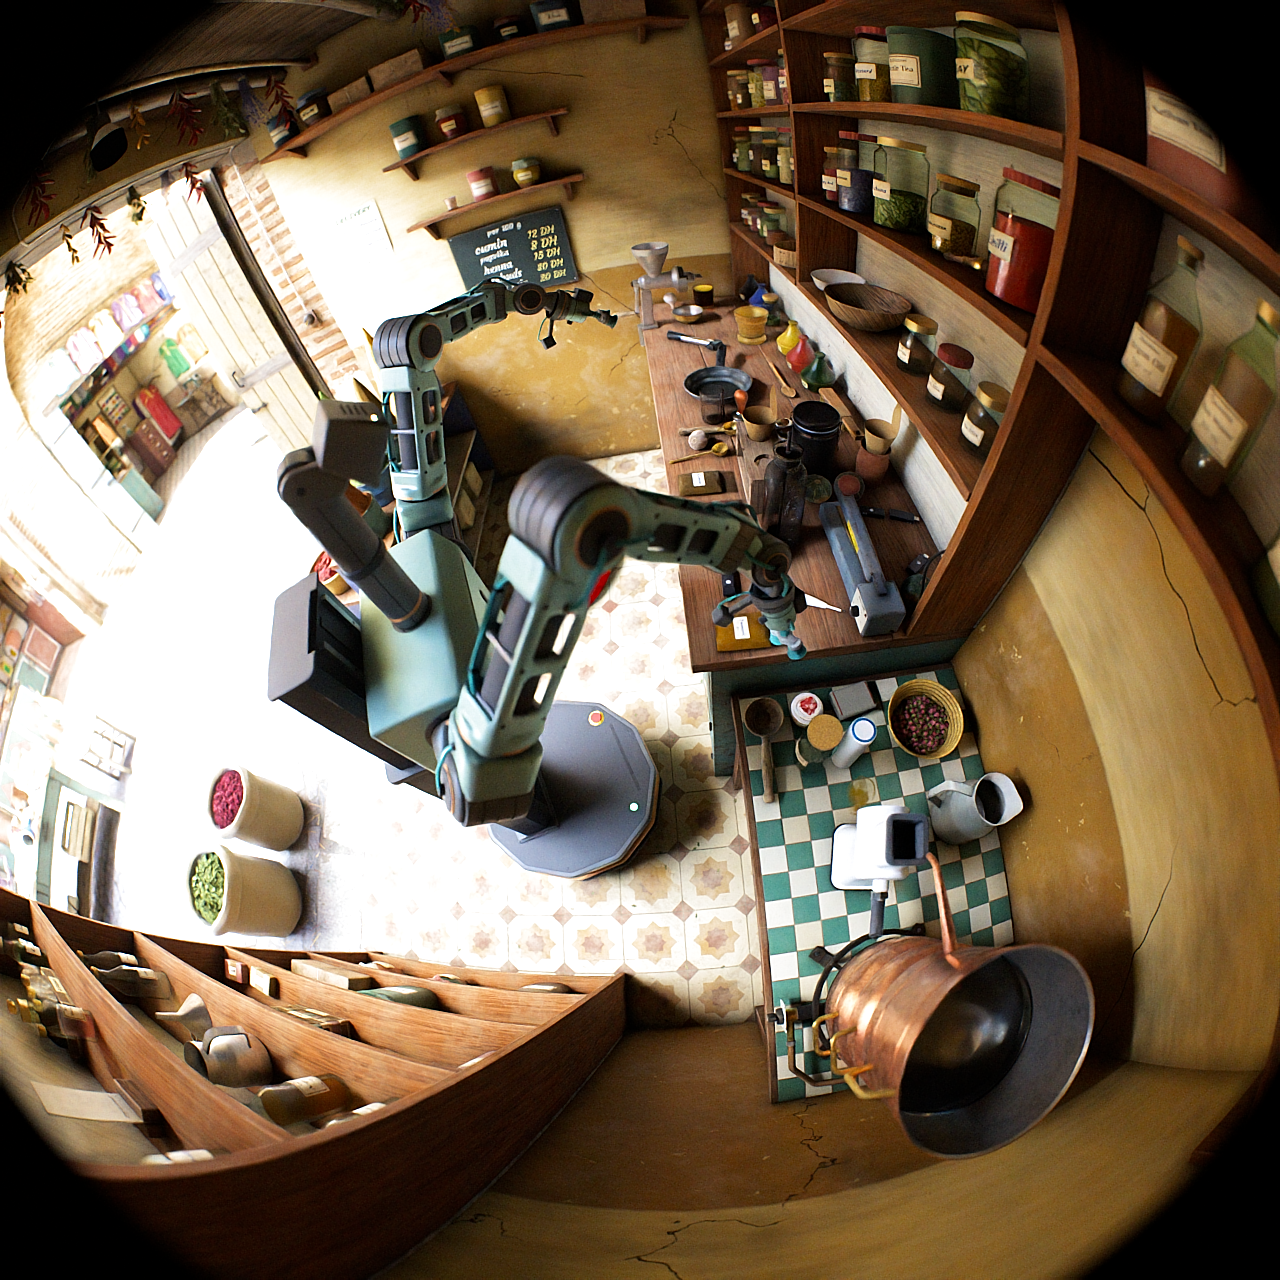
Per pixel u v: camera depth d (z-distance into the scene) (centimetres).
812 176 69.0
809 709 89.3
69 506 239.6
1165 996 20.9
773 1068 61.0
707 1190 32.6
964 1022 34.0
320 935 145.4
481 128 96.8
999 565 64.1
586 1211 28.5
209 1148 11.7
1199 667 27.2
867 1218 19.4
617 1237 23.1
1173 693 31.8
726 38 59.2
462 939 142.0
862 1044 40.2
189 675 234.3
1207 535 17.3
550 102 91.1
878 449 92.9
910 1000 34.7
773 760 90.5
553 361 197.8
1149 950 27.6
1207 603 25.3
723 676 92.3
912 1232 14.1
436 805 168.7
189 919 149.7
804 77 45.1
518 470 254.2
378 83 59.9
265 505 314.4
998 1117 22.8
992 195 35.1
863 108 34.5
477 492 234.4
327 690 54.7
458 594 66.4
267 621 239.9
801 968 70.0
